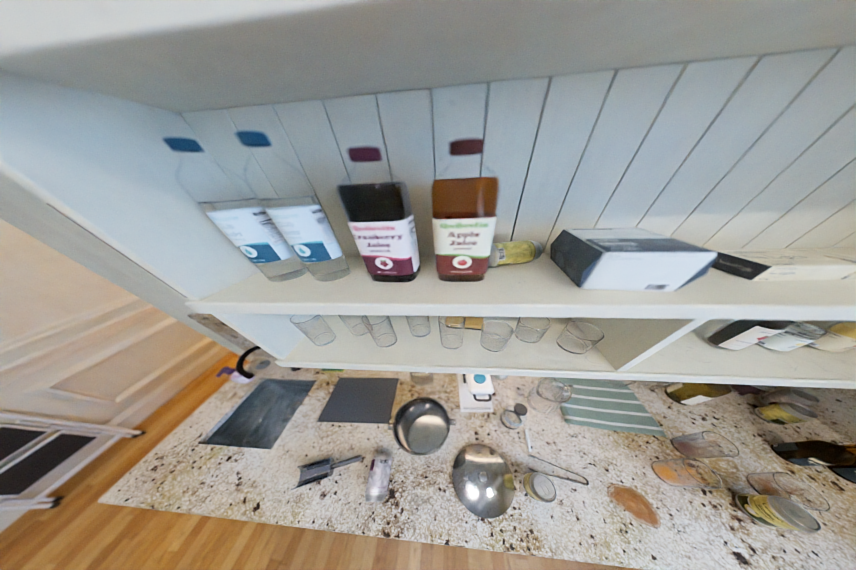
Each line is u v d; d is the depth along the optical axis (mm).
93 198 259
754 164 340
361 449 692
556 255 414
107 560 969
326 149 365
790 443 605
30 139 220
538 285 358
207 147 375
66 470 1254
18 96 214
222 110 334
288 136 355
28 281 1151
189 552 979
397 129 337
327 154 371
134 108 293
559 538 503
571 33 198
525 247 403
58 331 1224
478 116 319
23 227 556
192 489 621
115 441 1437
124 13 123
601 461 631
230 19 123
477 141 238
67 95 241
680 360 486
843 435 655
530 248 404
